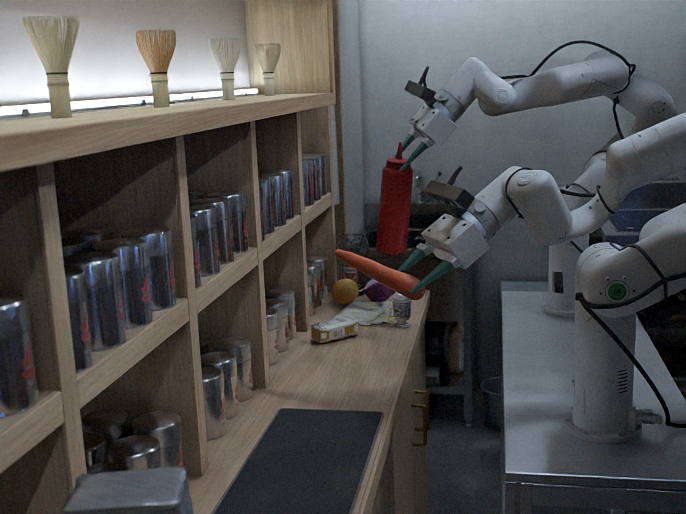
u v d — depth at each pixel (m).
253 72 1.961
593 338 1.319
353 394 1.519
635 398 1.508
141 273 1.026
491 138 3.259
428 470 2.753
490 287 3.388
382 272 1.454
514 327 1.951
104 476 0.775
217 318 1.550
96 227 1.147
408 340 1.816
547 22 3.131
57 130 0.718
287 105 1.511
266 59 1.783
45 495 0.857
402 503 1.727
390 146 3.335
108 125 0.812
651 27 3.072
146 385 1.208
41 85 1.067
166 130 0.956
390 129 3.321
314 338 1.822
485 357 3.455
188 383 1.195
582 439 1.347
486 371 3.467
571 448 1.318
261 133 1.821
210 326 1.556
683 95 3.103
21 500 0.864
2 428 0.741
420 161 3.327
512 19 3.151
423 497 2.238
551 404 1.495
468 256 1.421
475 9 3.166
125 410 1.223
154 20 1.419
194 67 1.609
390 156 3.344
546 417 1.439
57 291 0.817
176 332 1.181
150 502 0.726
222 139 1.474
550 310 2.044
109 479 0.766
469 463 2.792
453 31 3.198
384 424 1.383
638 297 1.196
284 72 1.948
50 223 0.804
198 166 1.492
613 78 1.863
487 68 1.873
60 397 0.825
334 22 2.788
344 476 1.202
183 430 1.213
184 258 1.154
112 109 1.194
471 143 3.277
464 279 2.949
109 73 1.255
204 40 1.663
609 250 1.279
